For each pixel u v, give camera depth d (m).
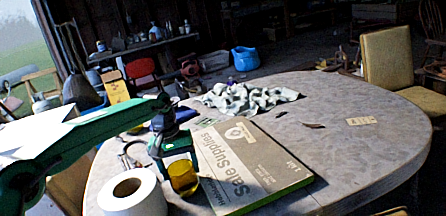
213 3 5.713
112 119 0.468
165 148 0.651
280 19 6.091
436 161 1.573
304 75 1.382
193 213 0.656
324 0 6.004
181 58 4.373
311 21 6.621
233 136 0.902
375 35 1.551
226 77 4.136
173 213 0.669
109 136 0.463
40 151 0.355
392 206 1.367
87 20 5.046
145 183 0.636
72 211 0.819
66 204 0.803
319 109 1.012
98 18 5.060
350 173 0.665
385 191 0.641
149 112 0.553
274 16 5.707
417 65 3.037
